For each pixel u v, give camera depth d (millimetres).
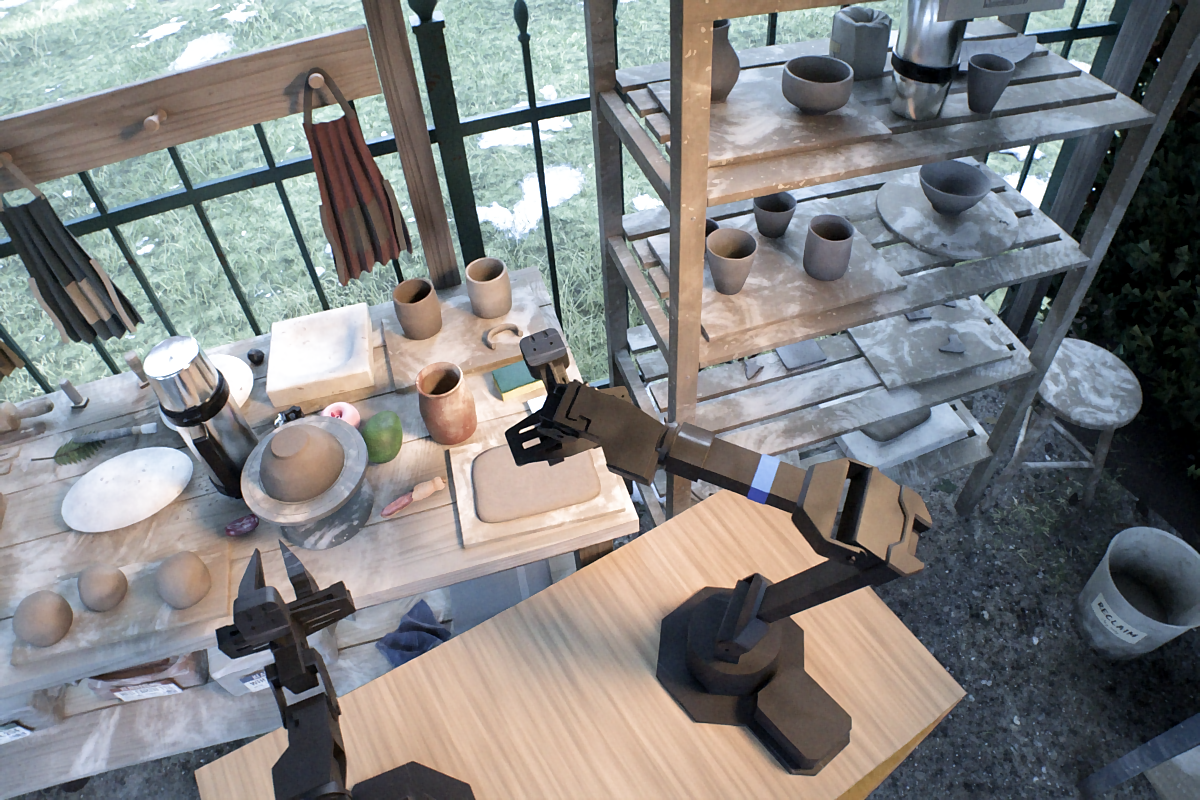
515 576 1721
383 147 1462
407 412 1326
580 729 985
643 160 1146
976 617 1869
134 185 3614
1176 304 1892
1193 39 1058
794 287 1352
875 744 940
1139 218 2003
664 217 1537
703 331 1299
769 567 1134
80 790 1673
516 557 1130
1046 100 1194
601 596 1120
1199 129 1729
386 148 1466
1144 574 1795
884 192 1544
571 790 930
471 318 1464
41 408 1340
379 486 1220
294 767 663
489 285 1394
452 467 1224
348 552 1138
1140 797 1530
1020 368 1628
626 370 1716
